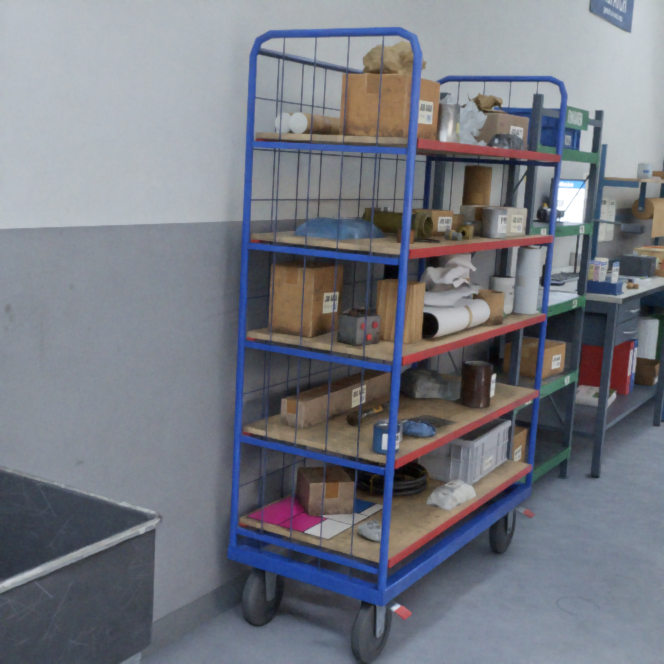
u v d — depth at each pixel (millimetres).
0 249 2270
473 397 3470
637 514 4439
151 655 2947
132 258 2655
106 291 2586
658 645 3192
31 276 2360
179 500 2975
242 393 3037
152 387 2797
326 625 3202
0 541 1964
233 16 2887
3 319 2305
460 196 4458
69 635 1580
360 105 2735
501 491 3937
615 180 6153
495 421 3871
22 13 2234
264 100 3074
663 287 5498
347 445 2918
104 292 2580
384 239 3023
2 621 1453
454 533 3334
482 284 4826
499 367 4793
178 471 2951
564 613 3388
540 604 3449
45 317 2416
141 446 2790
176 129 2738
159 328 2789
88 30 2411
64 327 2475
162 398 2842
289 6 3122
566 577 3694
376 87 2705
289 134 2858
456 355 4664
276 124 2955
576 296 4719
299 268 2947
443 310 3088
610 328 4820
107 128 2511
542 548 3969
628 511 4472
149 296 2734
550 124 4267
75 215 2456
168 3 2642
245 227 2946
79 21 2383
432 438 3046
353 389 3340
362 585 2879
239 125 2982
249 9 2948
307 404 3071
